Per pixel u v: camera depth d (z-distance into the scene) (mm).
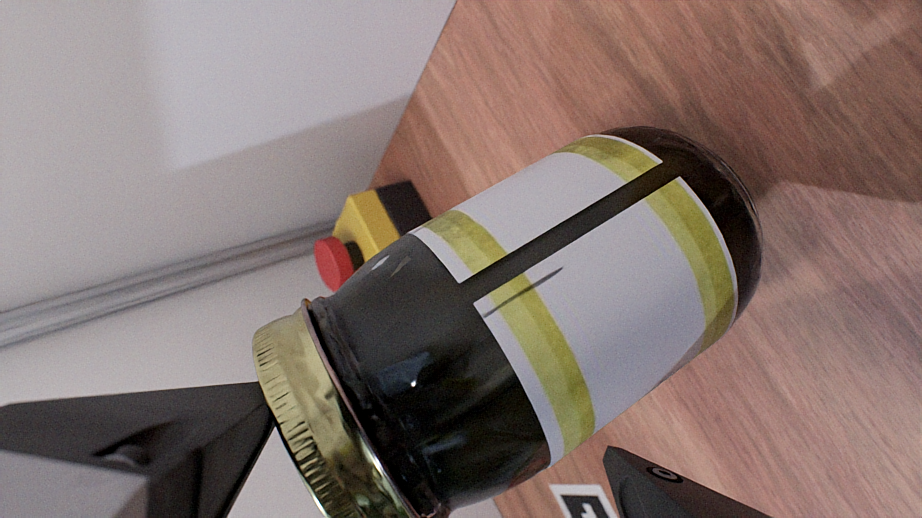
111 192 261
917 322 149
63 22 171
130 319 354
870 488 174
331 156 343
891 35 134
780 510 205
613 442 273
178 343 361
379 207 335
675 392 229
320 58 251
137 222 296
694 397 222
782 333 182
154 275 356
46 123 203
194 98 232
